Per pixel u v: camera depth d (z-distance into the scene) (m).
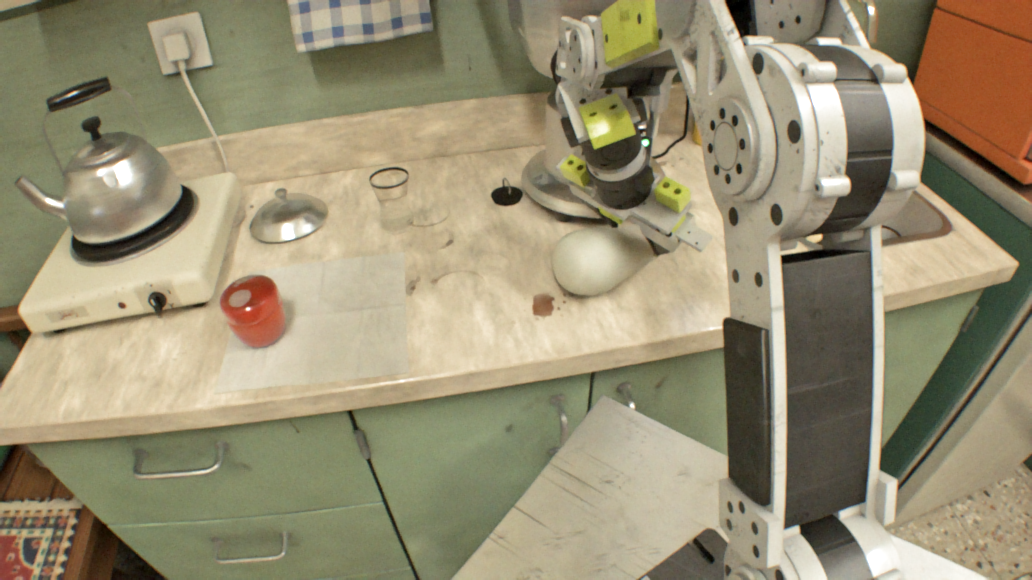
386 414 0.619
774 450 0.228
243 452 0.624
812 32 0.243
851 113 0.184
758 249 0.226
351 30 0.725
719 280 0.647
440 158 0.922
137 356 0.589
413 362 0.570
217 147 0.840
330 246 0.739
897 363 0.770
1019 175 0.698
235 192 0.790
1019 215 0.693
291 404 0.546
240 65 0.786
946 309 0.709
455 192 0.832
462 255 0.709
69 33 0.690
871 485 0.237
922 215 0.770
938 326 0.733
